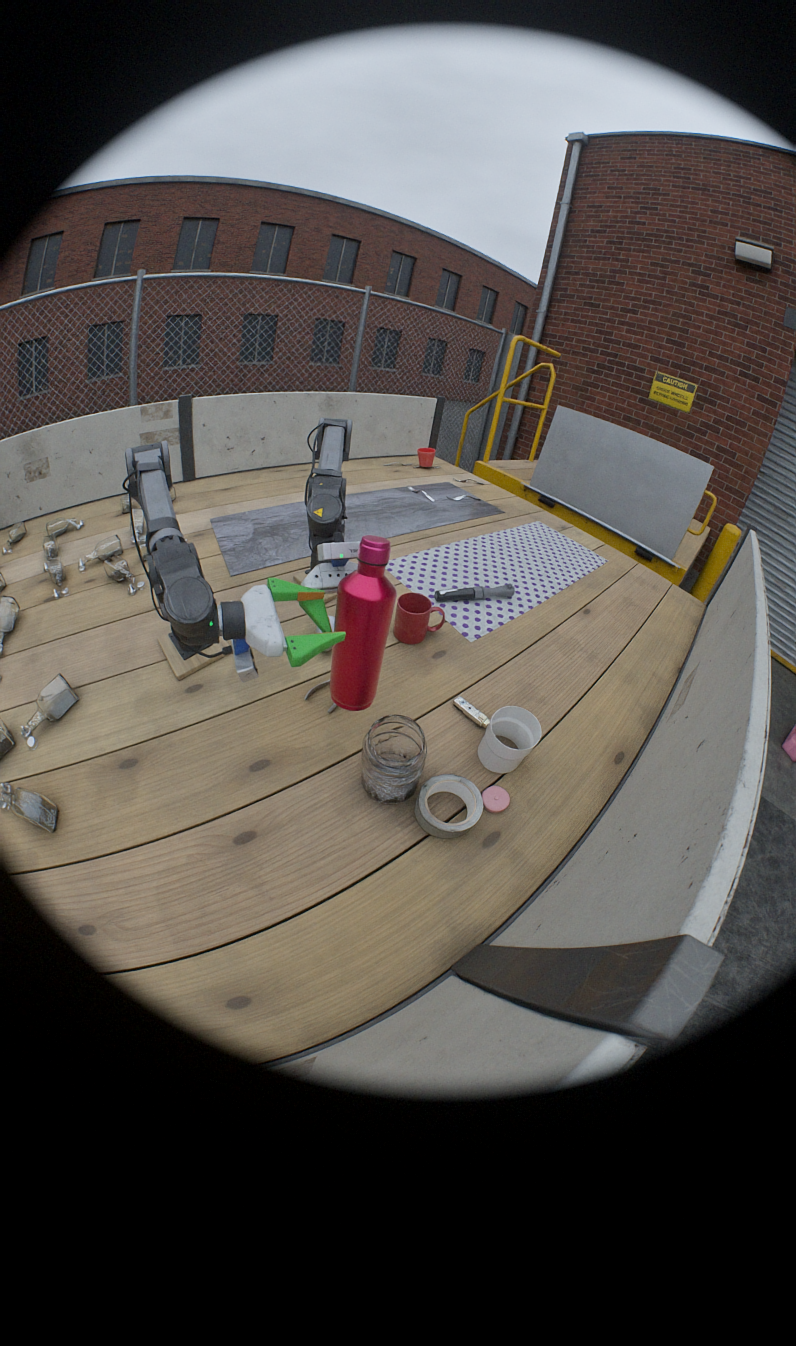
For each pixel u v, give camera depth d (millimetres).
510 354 2079
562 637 940
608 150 1685
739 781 178
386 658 762
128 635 594
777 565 2384
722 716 319
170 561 323
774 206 940
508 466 2533
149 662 562
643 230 2015
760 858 873
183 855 291
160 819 321
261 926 248
